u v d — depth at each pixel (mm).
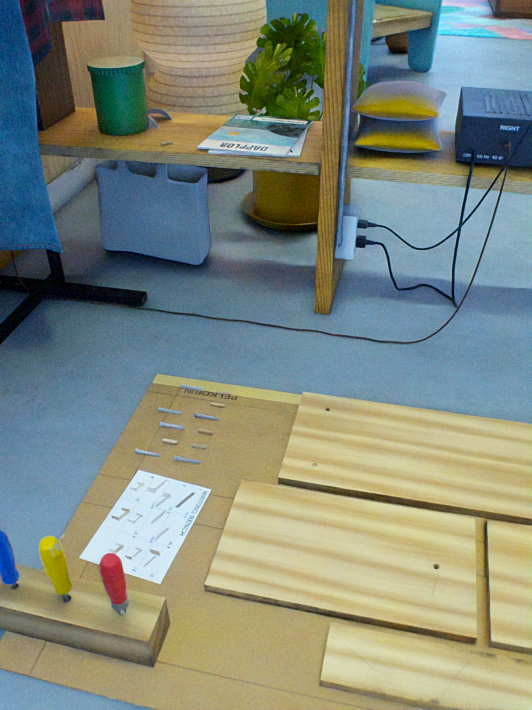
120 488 1184
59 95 1688
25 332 1601
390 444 1246
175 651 931
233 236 2018
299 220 2036
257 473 1213
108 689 885
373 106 1397
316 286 1614
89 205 2222
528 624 939
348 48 1263
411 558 1036
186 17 1963
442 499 1134
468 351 1524
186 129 1637
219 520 1124
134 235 1845
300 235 2020
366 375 1454
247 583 1002
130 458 1246
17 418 1345
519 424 1287
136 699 874
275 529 1086
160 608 910
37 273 1841
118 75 1517
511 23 5126
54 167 2157
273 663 916
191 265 1869
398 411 1322
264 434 1297
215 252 1933
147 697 877
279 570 1021
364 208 2182
